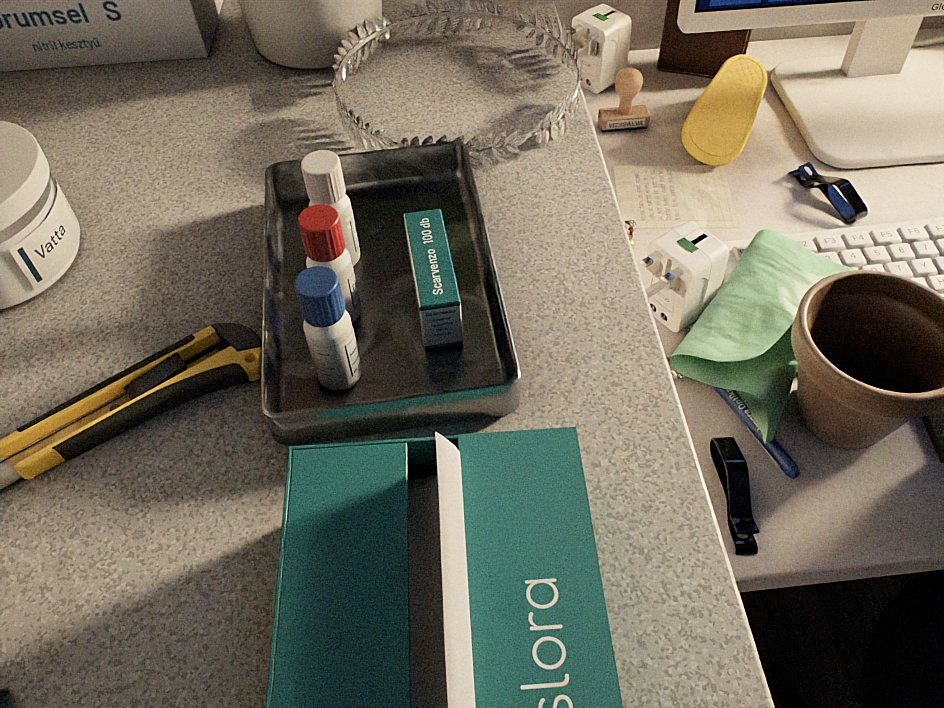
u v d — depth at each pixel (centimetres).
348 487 33.2
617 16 82.9
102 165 56.6
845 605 126.5
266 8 58.6
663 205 75.7
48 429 41.8
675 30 85.4
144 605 36.6
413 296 47.5
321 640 29.3
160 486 40.4
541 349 45.1
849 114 81.7
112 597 36.9
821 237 69.0
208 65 64.1
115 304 48.2
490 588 30.3
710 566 36.9
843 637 123.4
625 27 83.0
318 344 40.1
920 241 69.1
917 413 50.8
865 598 127.1
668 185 77.5
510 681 28.2
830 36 93.0
